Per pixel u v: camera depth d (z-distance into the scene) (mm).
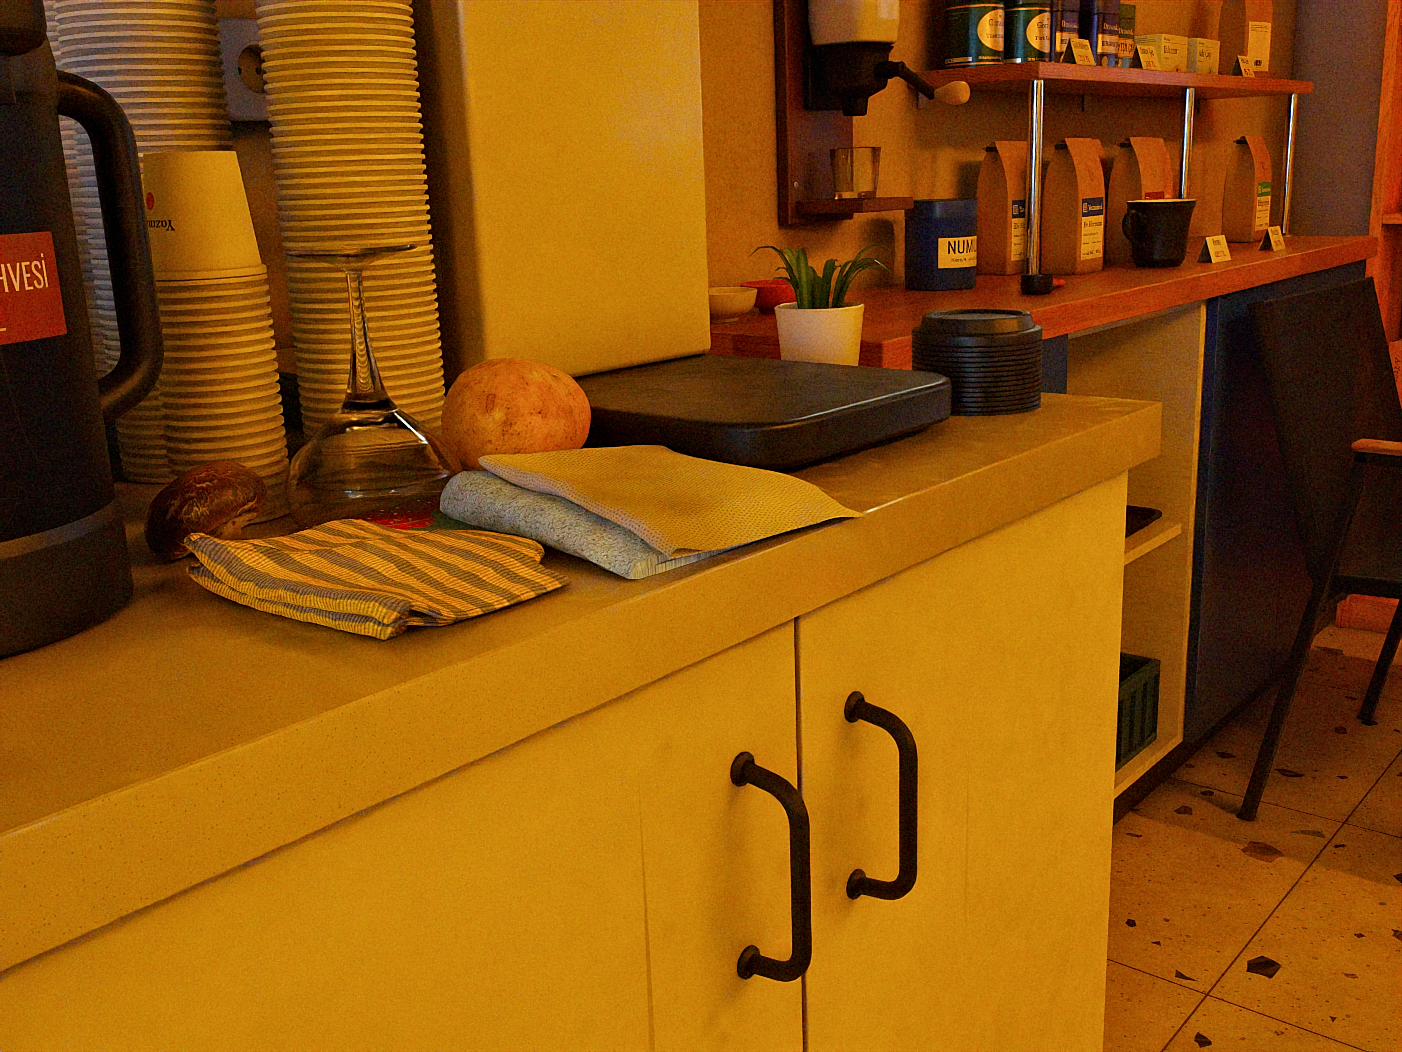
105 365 909
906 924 841
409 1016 537
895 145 1972
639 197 969
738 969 706
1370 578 2082
